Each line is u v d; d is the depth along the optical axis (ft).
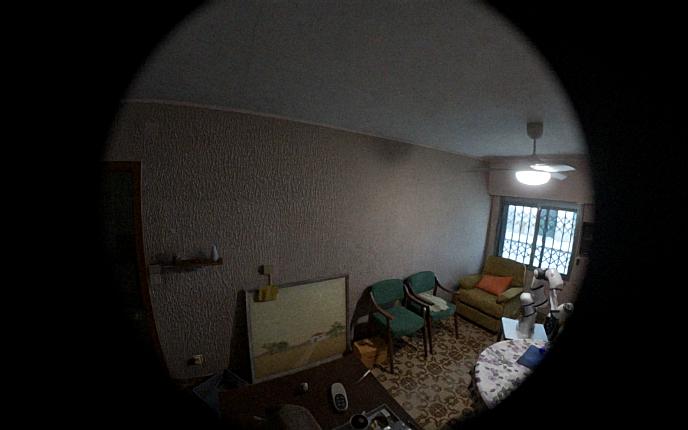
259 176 6.344
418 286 9.541
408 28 2.464
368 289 8.829
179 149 5.261
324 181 7.368
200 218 5.694
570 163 8.702
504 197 12.343
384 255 9.046
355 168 7.907
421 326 7.944
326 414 2.930
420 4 2.031
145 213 5.012
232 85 4.305
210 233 5.856
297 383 3.497
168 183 5.222
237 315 6.419
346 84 4.209
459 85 3.832
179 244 5.488
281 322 6.909
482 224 12.647
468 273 12.497
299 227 7.114
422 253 10.197
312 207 7.259
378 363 7.618
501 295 9.080
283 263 6.982
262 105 5.557
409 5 2.070
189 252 5.629
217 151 5.725
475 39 2.473
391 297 8.751
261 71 3.737
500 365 4.448
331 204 7.591
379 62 3.332
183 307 5.643
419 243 10.015
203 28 2.417
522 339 5.263
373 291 8.386
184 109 5.194
